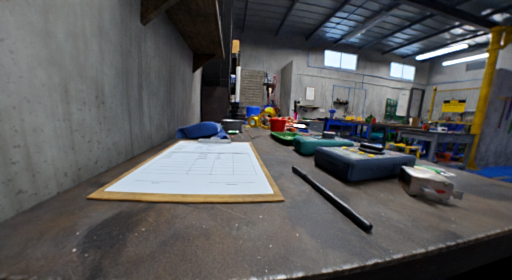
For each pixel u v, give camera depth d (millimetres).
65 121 164
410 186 183
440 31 3392
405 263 100
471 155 2658
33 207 122
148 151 339
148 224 122
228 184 201
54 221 110
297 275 87
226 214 145
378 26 3685
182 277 82
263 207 160
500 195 176
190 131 511
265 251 105
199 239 112
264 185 203
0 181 106
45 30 135
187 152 339
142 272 82
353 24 3756
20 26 114
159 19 382
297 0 2960
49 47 140
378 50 5073
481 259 118
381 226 128
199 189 183
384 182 224
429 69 5487
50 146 148
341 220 139
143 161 273
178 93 582
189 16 432
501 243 119
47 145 145
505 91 2475
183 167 250
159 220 128
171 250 100
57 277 71
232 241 113
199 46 661
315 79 5037
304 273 88
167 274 83
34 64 128
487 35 3270
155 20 362
